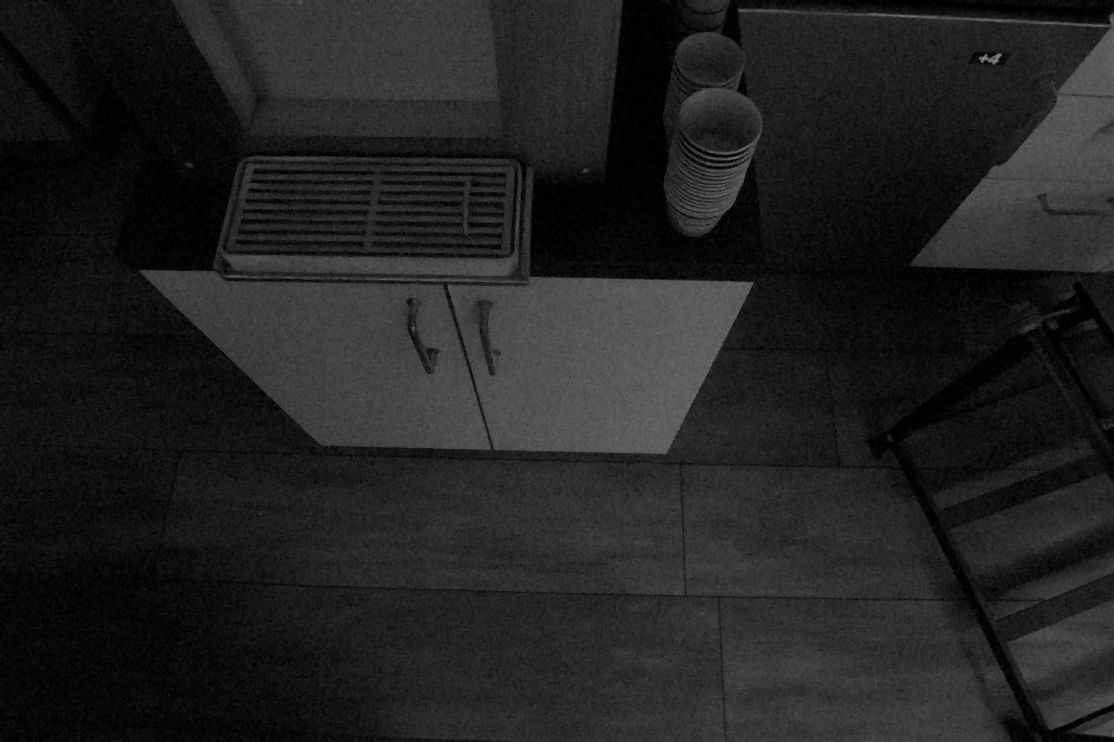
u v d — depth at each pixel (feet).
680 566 5.277
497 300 3.107
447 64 2.357
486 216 2.556
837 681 4.973
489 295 3.067
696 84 2.525
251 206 2.460
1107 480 5.513
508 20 1.991
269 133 2.457
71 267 6.243
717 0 2.572
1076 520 5.395
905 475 5.284
